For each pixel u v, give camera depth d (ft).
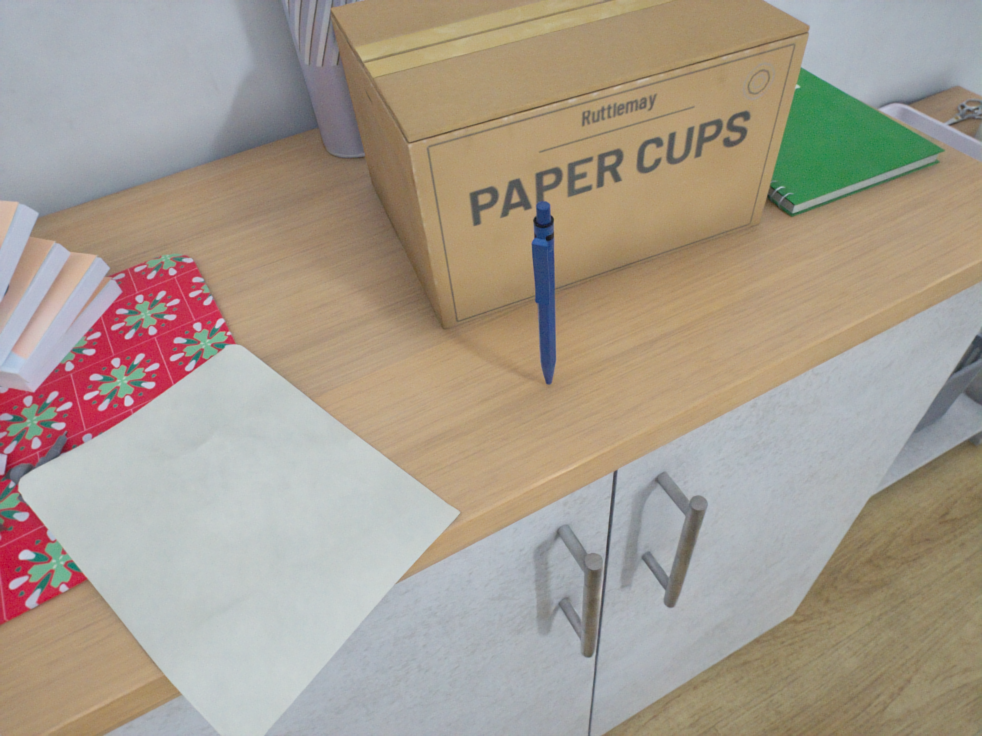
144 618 1.155
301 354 1.549
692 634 2.859
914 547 4.144
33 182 1.992
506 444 1.340
